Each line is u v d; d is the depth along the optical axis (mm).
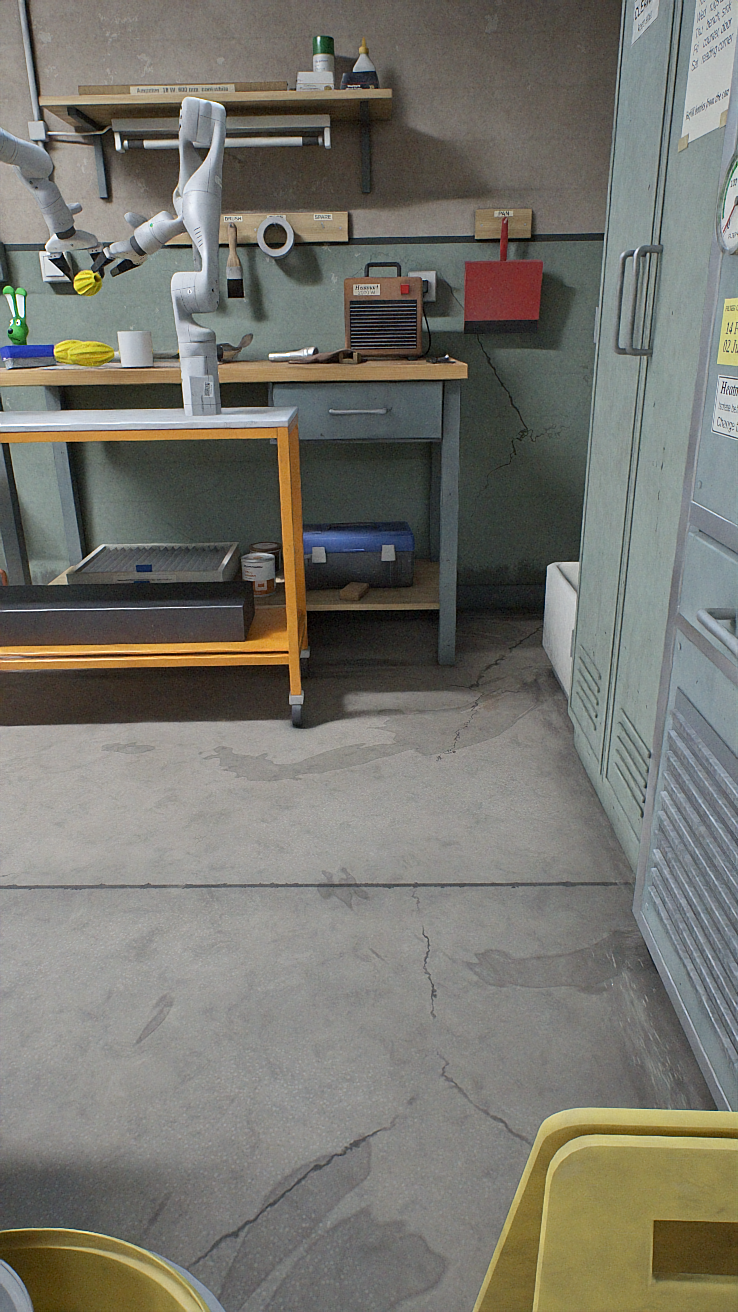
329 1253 972
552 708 2345
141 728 2267
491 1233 991
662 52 1366
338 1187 1047
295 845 1742
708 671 1097
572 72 2570
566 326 2830
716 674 1071
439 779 1987
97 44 2558
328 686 2514
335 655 2752
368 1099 1165
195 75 2584
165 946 1462
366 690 2482
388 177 2677
